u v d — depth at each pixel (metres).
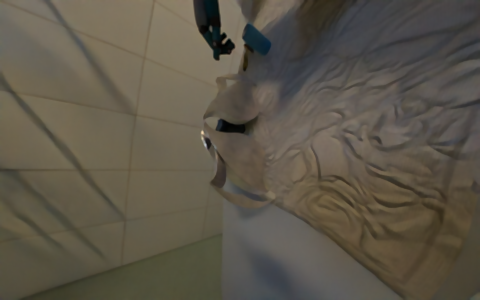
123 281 0.326
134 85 0.320
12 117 0.219
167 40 0.345
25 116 0.228
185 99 0.401
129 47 0.301
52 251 0.275
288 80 0.163
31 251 0.256
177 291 0.330
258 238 0.175
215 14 0.185
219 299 0.331
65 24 0.238
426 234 0.055
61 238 0.281
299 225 0.120
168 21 0.338
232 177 0.144
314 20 0.135
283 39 0.185
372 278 0.070
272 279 0.140
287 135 0.153
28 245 0.252
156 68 0.342
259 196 0.188
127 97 0.316
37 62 0.226
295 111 0.146
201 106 0.435
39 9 0.217
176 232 0.451
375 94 0.080
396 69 0.072
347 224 0.085
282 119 0.165
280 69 0.183
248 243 0.196
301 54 0.148
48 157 0.253
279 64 0.186
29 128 0.233
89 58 0.265
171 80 0.369
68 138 0.266
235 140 0.164
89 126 0.283
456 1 0.055
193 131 0.433
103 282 0.314
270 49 0.217
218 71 0.449
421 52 0.064
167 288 0.332
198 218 0.496
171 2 0.334
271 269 0.144
